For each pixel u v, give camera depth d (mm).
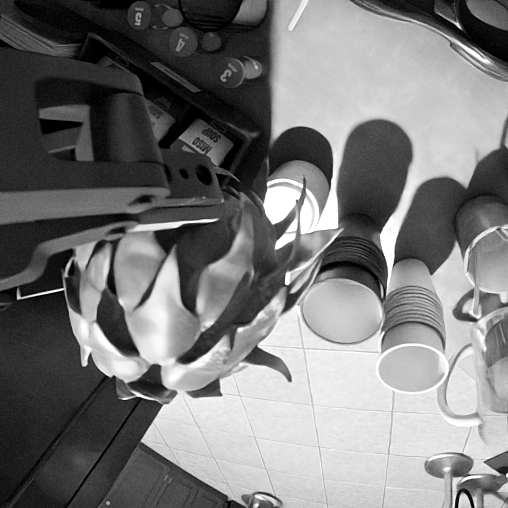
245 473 2727
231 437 2475
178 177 93
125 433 250
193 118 446
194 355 123
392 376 369
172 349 114
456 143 378
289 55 391
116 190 55
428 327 348
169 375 121
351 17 348
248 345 128
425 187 416
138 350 118
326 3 348
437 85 354
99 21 433
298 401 2025
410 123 386
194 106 419
